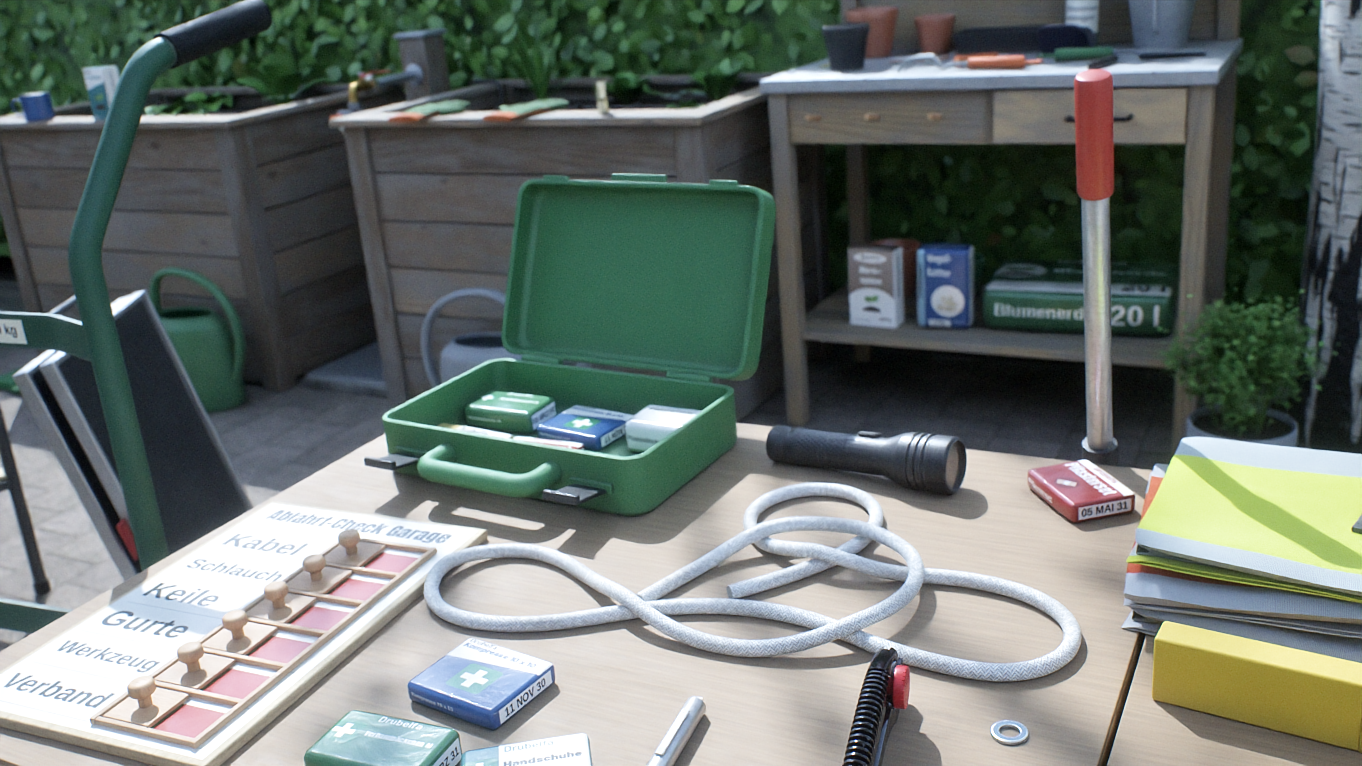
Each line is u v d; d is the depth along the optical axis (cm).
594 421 112.1
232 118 346.8
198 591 90.0
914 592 80.2
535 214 124.3
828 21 348.4
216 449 223.4
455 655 77.9
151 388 206.6
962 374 339.3
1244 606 72.3
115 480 183.0
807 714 71.5
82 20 484.4
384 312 341.8
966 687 72.7
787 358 309.3
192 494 207.9
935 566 86.4
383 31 415.0
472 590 88.6
